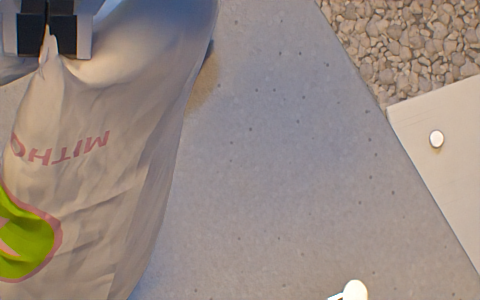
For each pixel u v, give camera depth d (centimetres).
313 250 81.1
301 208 81.4
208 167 81.7
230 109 82.2
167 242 81.2
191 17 43.2
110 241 56.5
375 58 155.7
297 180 81.6
